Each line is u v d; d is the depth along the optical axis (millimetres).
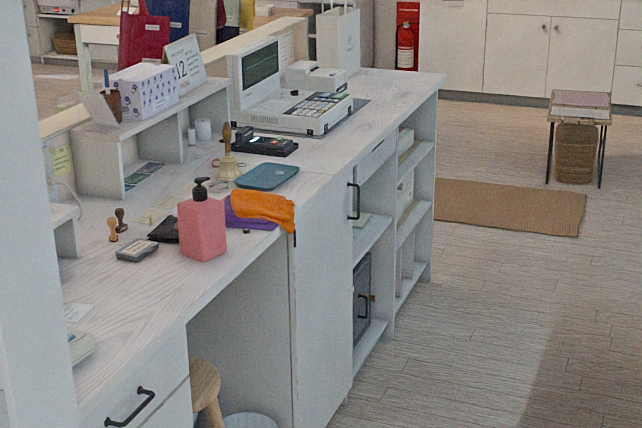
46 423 1320
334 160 2668
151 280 1956
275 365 2583
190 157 2714
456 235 4422
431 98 3663
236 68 2898
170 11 3513
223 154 2733
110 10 5857
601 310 3705
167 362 1852
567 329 3566
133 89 2421
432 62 6578
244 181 2502
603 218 4591
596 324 3599
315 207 2530
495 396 3147
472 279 3981
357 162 2723
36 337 1272
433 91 3464
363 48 7036
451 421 3016
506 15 6261
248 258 2080
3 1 1124
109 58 7638
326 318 2741
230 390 2680
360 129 2948
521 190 4943
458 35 6436
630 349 3421
